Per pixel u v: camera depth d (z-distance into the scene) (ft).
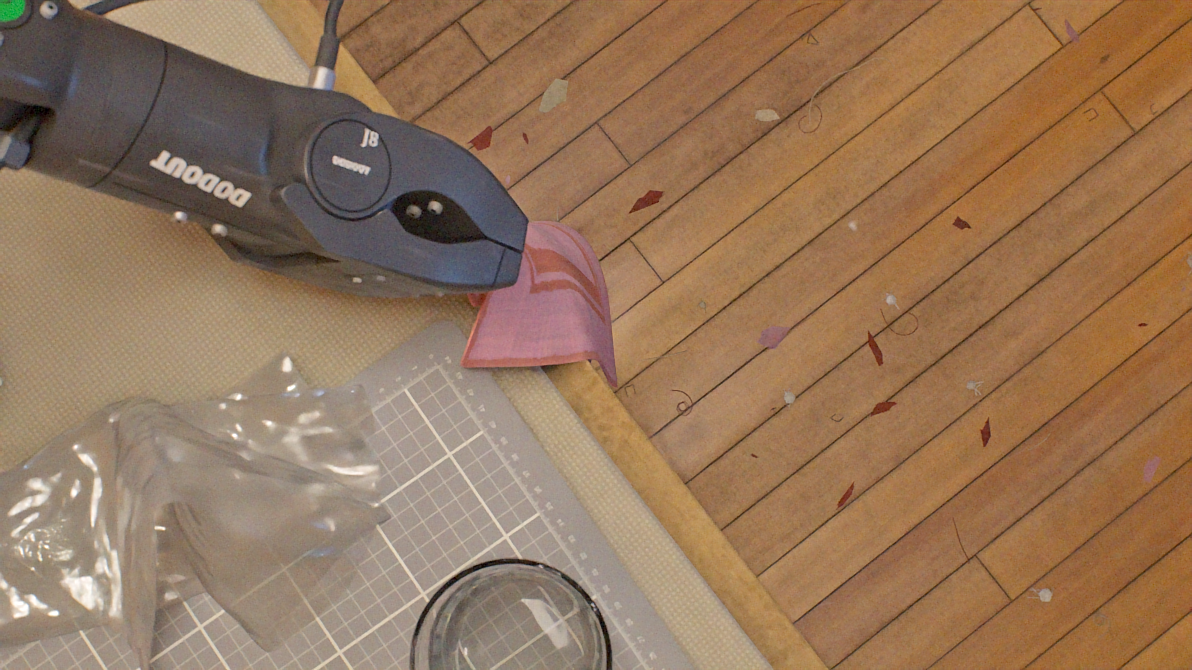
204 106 2.126
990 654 5.578
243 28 2.885
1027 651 5.579
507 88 5.807
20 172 2.854
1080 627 5.588
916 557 5.616
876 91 5.807
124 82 2.060
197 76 2.135
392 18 5.836
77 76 2.022
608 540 2.781
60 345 2.819
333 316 2.825
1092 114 5.798
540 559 2.767
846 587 5.604
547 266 2.745
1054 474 5.650
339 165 2.213
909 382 5.690
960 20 5.837
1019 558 5.615
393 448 2.789
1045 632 5.587
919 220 5.753
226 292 2.830
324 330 2.822
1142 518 5.632
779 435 5.663
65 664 2.746
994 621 5.591
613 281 5.726
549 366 2.888
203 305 2.827
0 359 2.816
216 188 2.163
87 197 2.849
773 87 5.809
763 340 5.695
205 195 2.167
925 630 5.587
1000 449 5.659
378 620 2.755
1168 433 5.666
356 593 2.760
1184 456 5.657
